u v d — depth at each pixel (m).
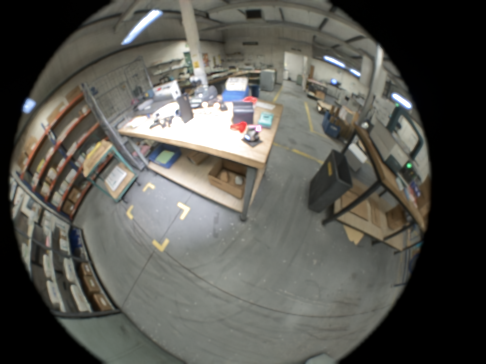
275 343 0.330
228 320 0.590
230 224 1.116
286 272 0.777
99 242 1.057
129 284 0.776
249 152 0.420
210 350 0.359
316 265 0.731
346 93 3.429
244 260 0.911
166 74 2.760
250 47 3.454
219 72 1.842
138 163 1.537
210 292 0.771
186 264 0.934
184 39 2.102
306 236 0.919
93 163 0.793
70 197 1.235
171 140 0.568
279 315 0.540
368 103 0.285
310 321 0.384
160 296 0.738
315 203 0.947
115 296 0.640
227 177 1.083
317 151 1.524
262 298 0.682
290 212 1.089
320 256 0.768
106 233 1.143
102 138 1.908
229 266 0.896
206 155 1.296
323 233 0.885
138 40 1.106
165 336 0.439
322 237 0.866
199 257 0.967
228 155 0.453
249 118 0.499
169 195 1.386
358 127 0.495
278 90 3.763
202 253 0.986
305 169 1.358
